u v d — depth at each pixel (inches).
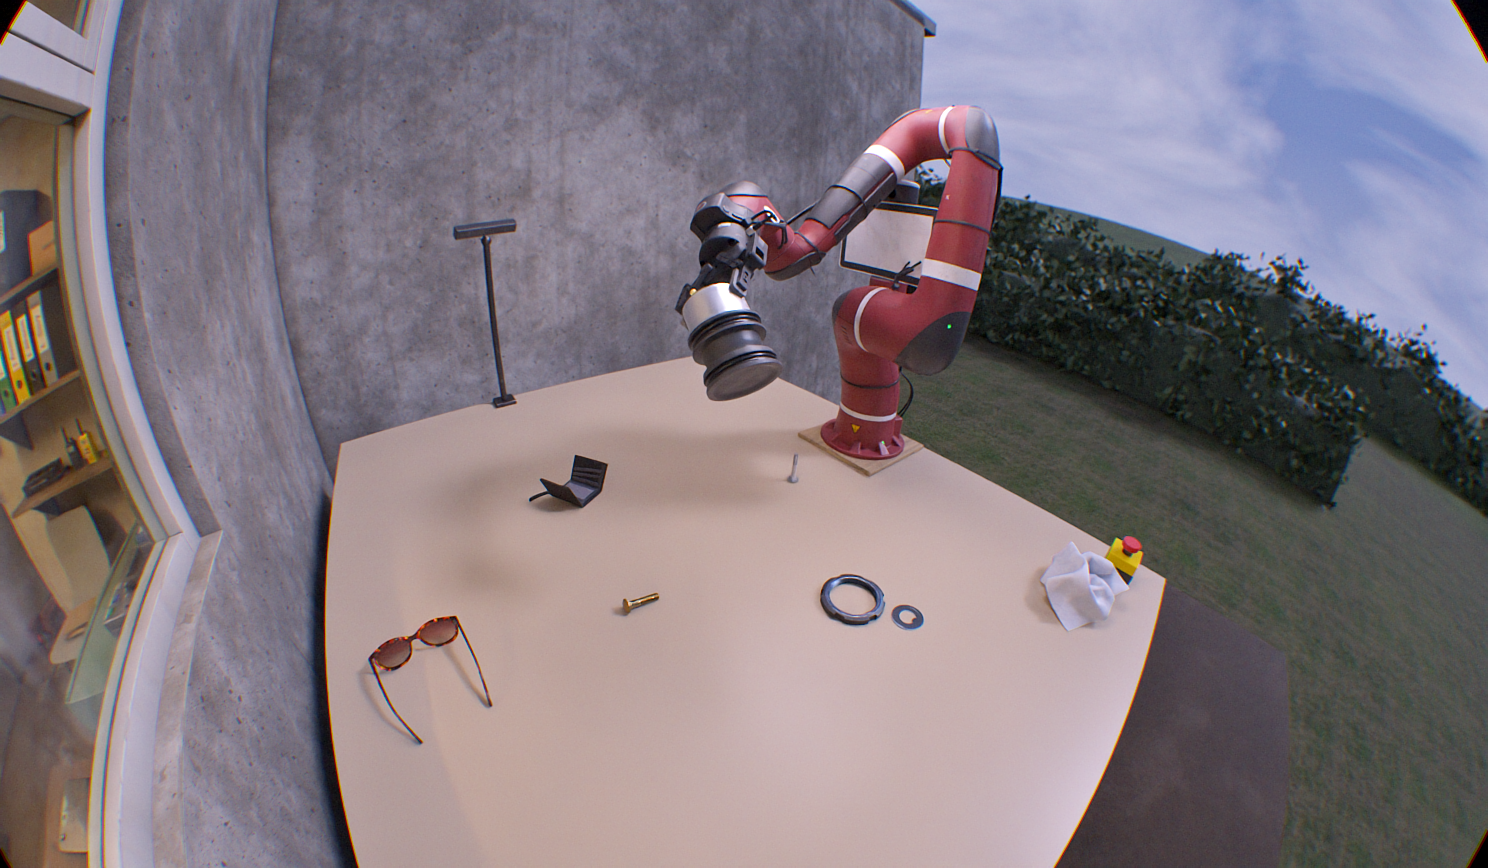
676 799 15.88
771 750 18.24
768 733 19.03
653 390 53.50
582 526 31.51
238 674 12.26
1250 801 26.17
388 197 39.04
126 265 7.62
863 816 15.25
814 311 94.73
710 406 50.28
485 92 40.29
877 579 28.41
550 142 48.76
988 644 23.42
